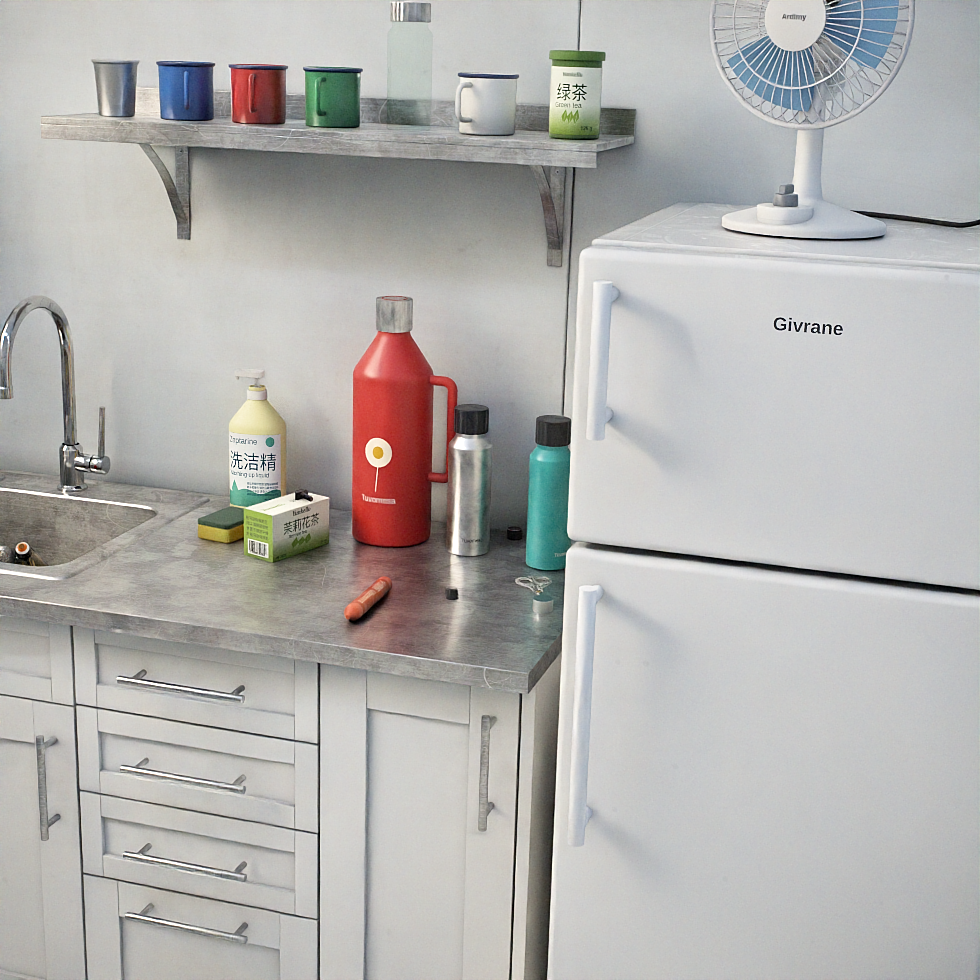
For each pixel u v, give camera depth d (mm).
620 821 2086
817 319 1851
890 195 2427
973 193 2391
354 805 2318
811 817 2005
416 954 2358
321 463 2828
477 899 2294
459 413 2556
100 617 2322
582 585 2021
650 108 2503
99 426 2856
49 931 2548
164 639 2298
